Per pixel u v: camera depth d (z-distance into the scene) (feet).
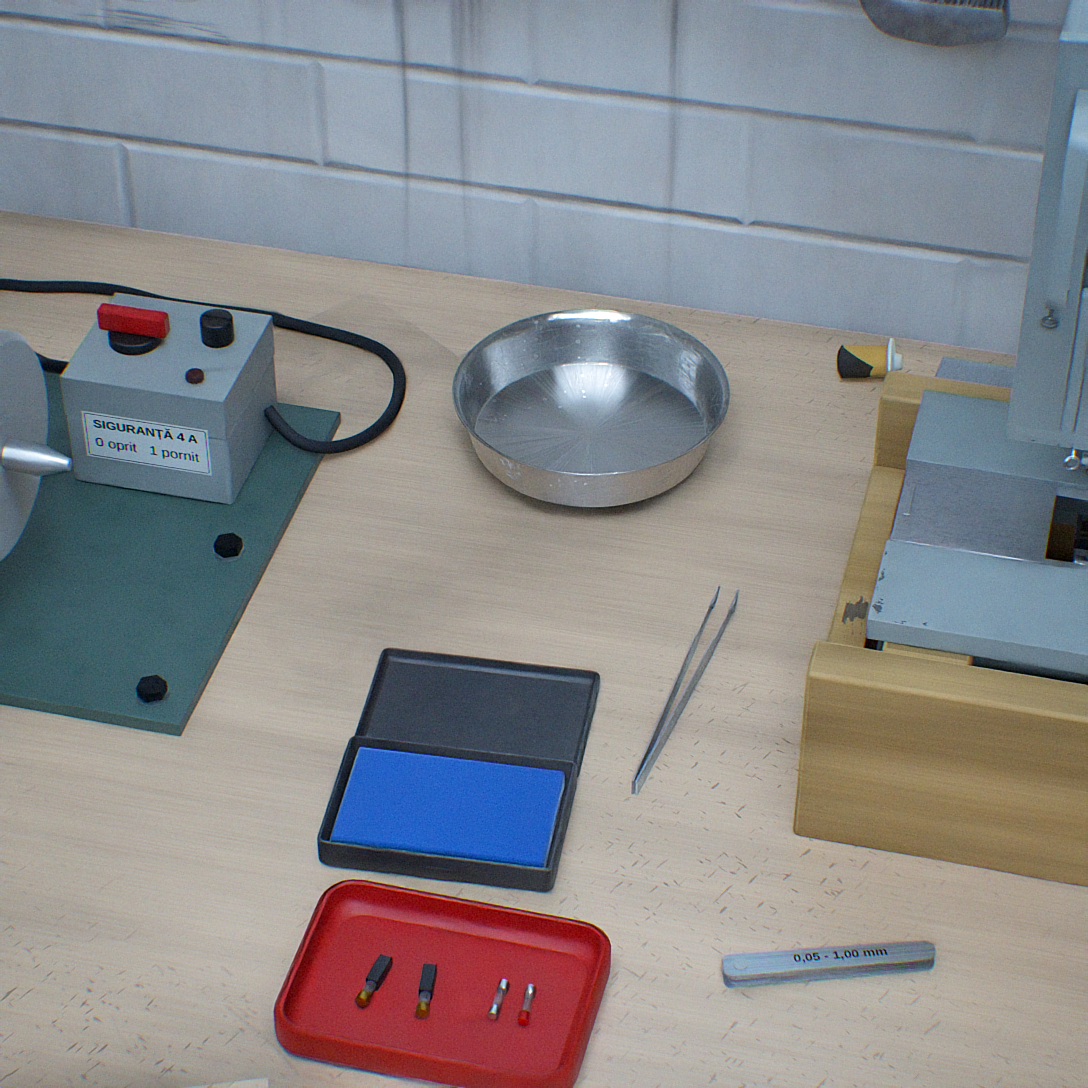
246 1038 3.893
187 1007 3.937
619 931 4.051
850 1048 3.881
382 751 4.274
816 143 5.118
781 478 4.882
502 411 4.968
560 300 5.308
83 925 4.058
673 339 5.001
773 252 5.293
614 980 3.978
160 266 5.397
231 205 5.542
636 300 5.311
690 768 4.315
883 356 5.058
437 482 4.872
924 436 4.358
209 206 5.557
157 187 5.560
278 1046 3.882
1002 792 4.038
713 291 5.384
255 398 4.803
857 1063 3.860
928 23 4.495
